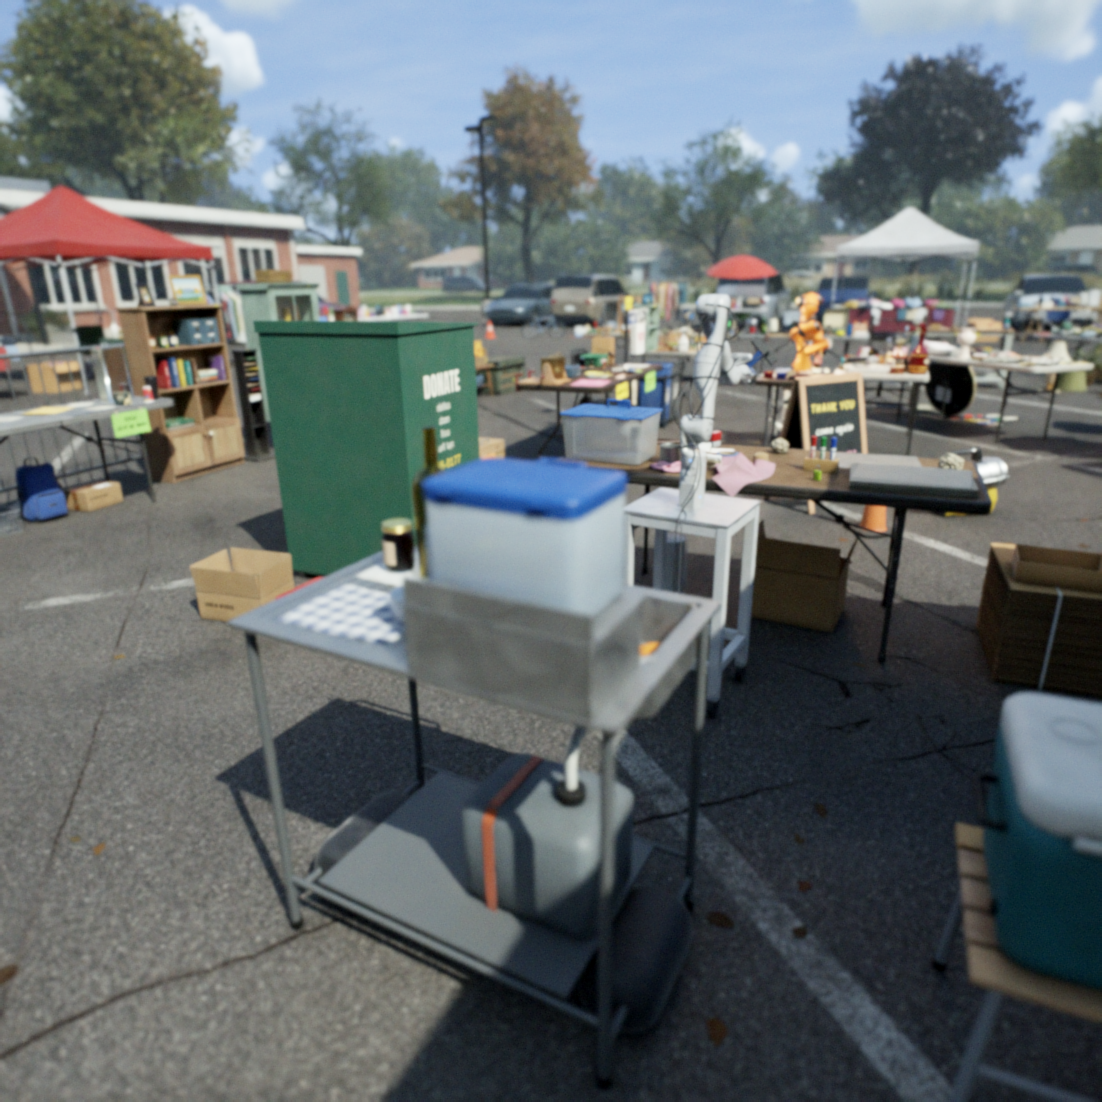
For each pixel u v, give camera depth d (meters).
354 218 43.741
